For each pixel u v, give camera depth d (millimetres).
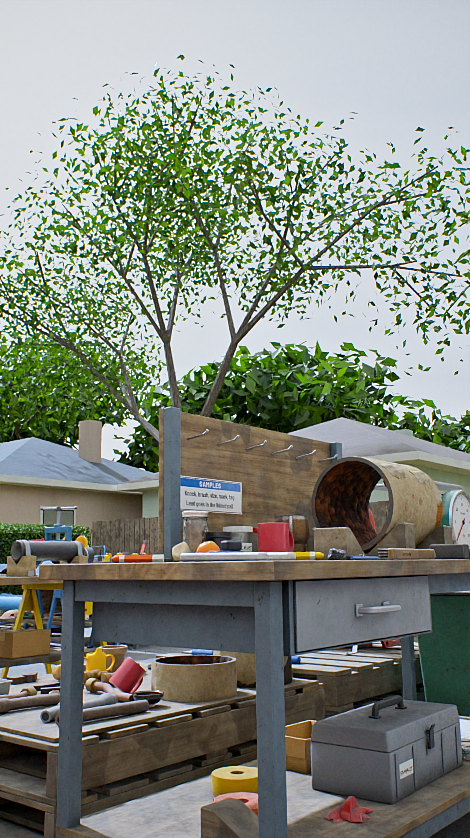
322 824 1703
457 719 2196
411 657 3014
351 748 1915
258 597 1444
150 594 1634
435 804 1834
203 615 1603
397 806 1823
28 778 2042
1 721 2124
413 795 1907
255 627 1439
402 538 2172
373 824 1699
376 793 1859
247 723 2443
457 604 3059
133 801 1887
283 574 1400
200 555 1535
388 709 2160
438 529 2380
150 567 1581
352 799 1767
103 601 1726
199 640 1601
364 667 3093
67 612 1793
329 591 1572
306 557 1644
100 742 1984
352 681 3012
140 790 2065
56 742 1910
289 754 2154
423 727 2022
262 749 1393
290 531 2015
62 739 1745
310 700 2726
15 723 2094
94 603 1826
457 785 1988
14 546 4674
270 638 1414
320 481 2369
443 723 2120
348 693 2979
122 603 1764
